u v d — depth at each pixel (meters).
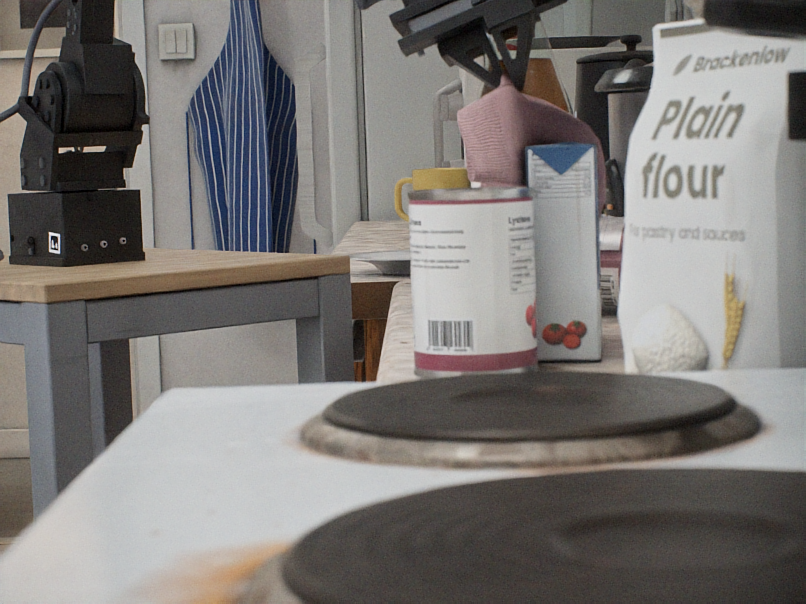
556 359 1.128
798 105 0.666
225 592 0.418
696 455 0.573
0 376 5.888
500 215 1.056
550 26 3.133
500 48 1.136
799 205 0.792
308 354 1.655
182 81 4.505
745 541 0.415
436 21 1.131
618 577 0.378
